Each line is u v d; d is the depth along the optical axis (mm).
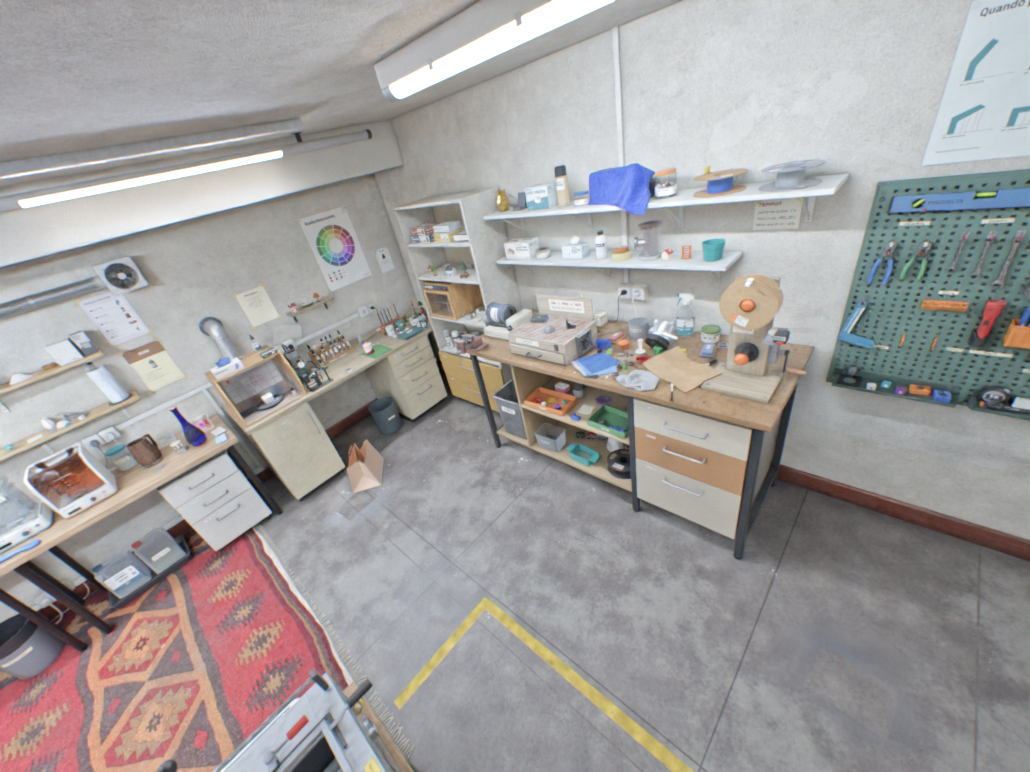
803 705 1490
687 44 1609
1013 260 1319
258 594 2432
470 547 2397
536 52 1852
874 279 1579
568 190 2141
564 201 2154
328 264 3361
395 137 3031
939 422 1693
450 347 3519
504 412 2850
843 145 1461
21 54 702
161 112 1276
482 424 3426
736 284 1510
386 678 1881
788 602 1787
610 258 2186
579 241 2292
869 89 1351
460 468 3012
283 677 1981
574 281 2602
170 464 2515
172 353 2762
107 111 1130
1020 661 1464
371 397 3960
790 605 1776
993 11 1125
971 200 1295
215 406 3008
